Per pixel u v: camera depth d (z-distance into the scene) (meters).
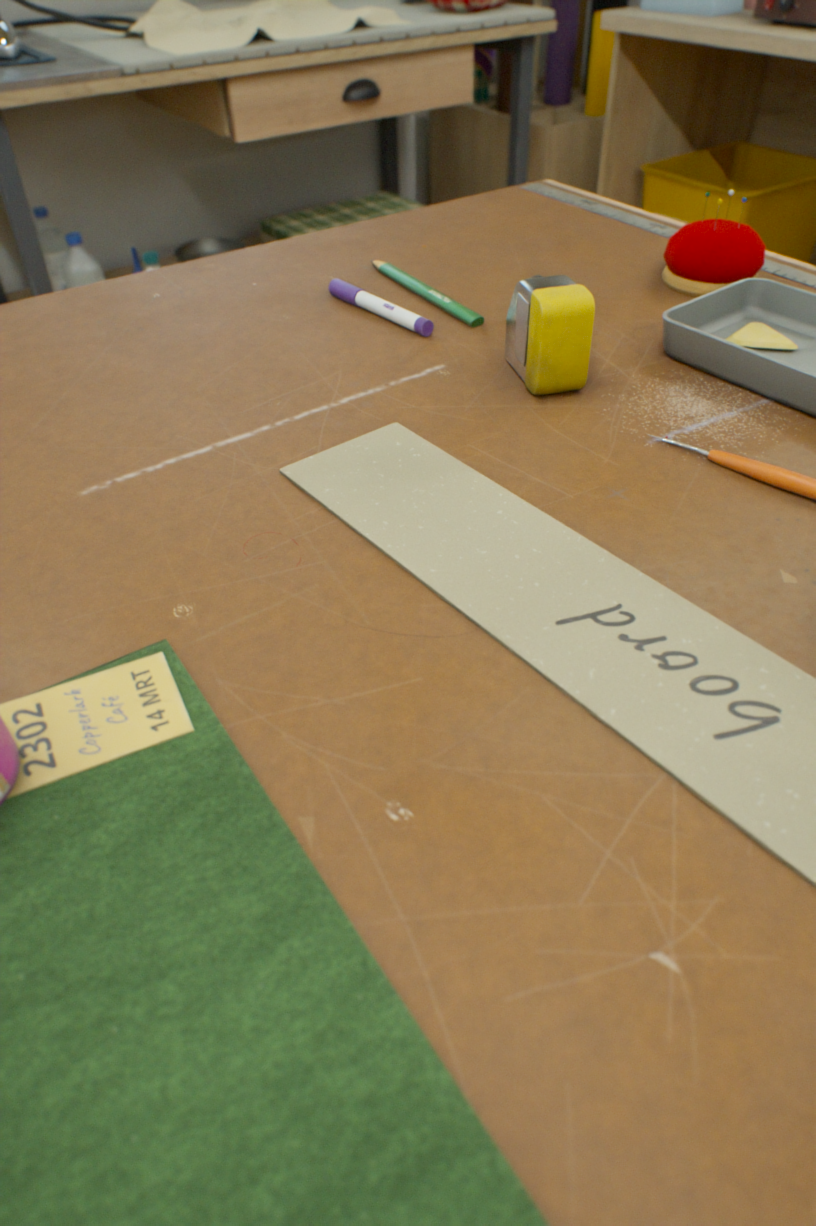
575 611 0.418
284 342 0.667
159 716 0.369
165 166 2.488
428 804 0.337
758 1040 0.267
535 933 0.295
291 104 1.883
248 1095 0.256
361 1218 0.232
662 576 0.440
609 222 0.868
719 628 0.406
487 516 0.480
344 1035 0.268
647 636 0.403
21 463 0.539
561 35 2.524
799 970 0.284
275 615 0.424
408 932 0.297
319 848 0.323
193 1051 0.265
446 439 0.549
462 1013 0.276
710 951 0.289
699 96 2.345
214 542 0.471
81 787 0.343
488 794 0.340
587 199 0.925
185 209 2.584
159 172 2.487
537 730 0.364
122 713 0.370
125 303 0.734
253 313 0.711
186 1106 0.254
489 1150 0.243
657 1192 0.237
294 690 0.385
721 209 2.138
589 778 0.345
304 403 0.590
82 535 0.479
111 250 2.527
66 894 0.307
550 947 0.292
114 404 0.595
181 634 0.415
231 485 0.514
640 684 0.380
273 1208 0.234
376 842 0.324
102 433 0.565
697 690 0.376
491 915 0.301
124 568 0.455
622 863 0.315
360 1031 0.269
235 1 2.363
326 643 0.408
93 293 0.753
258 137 1.881
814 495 0.482
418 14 2.083
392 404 0.586
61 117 2.278
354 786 0.344
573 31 2.525
